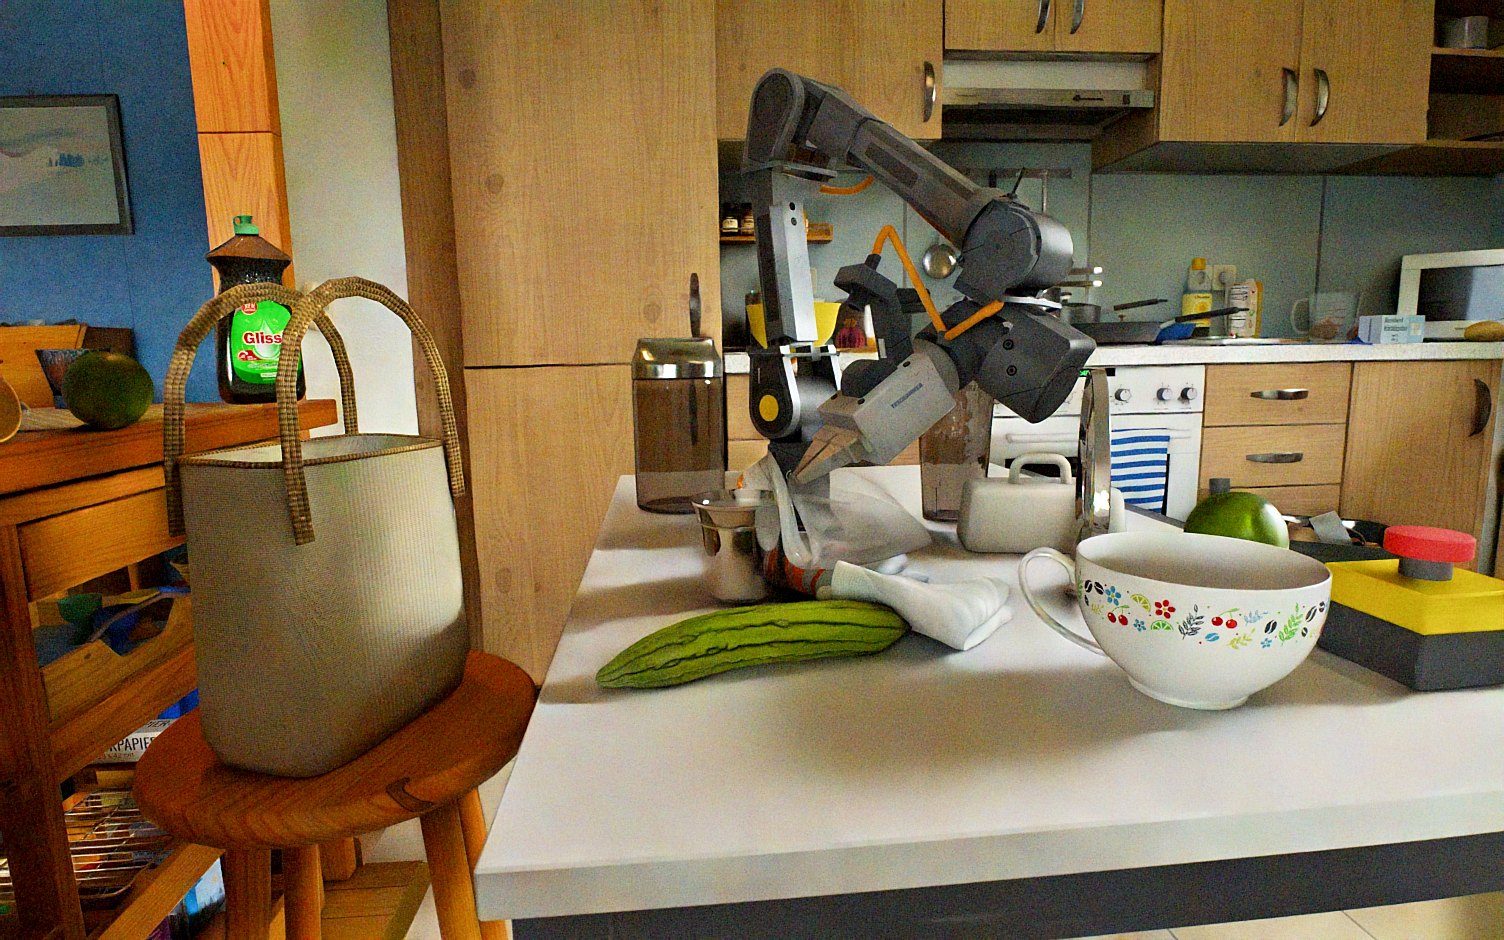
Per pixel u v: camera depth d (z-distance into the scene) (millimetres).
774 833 303
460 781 576
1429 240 2509
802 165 730
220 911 1083
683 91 1716
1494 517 2042
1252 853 312
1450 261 2157
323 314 684
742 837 301
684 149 1735
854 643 461
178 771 578
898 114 1996
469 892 635
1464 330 2156
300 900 744
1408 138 2104
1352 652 446
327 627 565
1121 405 1897
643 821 312
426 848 623
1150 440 1843
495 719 655
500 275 1745
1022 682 433
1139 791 324
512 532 1832
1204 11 2014
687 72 1711
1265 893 327
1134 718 388
